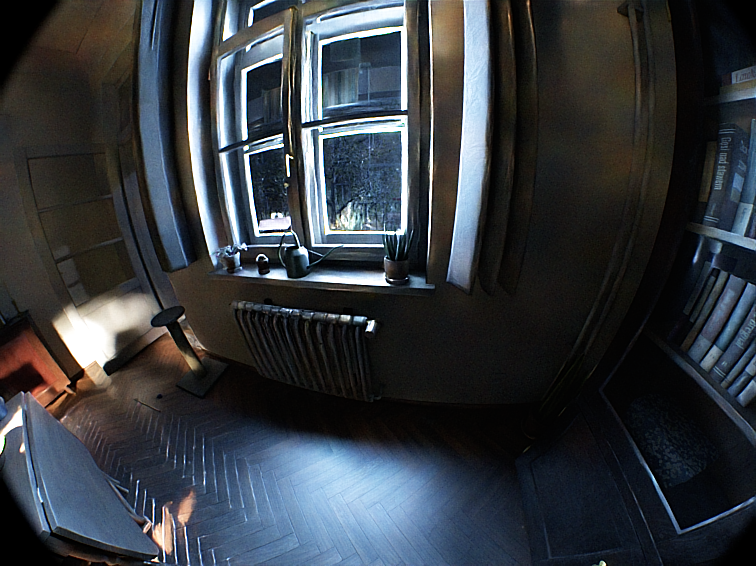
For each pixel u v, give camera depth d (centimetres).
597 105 41.6
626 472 22.6
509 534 46.5
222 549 34.4
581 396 47.9
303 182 84.7
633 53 24.6
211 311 118.8
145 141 52.7
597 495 27.3
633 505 16.3
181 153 72.9
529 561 34.0
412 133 70.0
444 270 79.6
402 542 49.8
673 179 20.6
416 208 82.7
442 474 77.4
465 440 93.3
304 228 94.2
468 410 111.1
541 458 58.3
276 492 64.7
